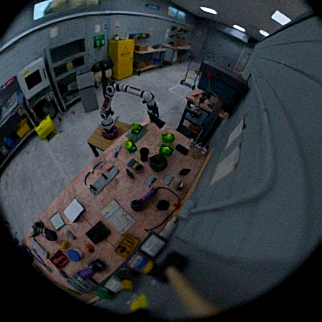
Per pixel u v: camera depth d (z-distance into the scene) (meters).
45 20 0.609
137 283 0.171
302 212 0.054
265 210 0.133
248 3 0.973
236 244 0.128
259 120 0.394
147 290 0.112
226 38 4.850
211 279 0.082
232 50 5.126
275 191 0.139
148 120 1.194
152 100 0.766
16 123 1.101
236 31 4.045
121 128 1.232
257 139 0.337
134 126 0.986
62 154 1.519
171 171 0.893
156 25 3.352
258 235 0.103
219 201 0.337
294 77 0.193
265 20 1.257
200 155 1.041
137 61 3.656
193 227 0.351
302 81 0.149
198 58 6.631
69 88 1.927
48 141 1.554
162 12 3.017
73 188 0.616
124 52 2.708
